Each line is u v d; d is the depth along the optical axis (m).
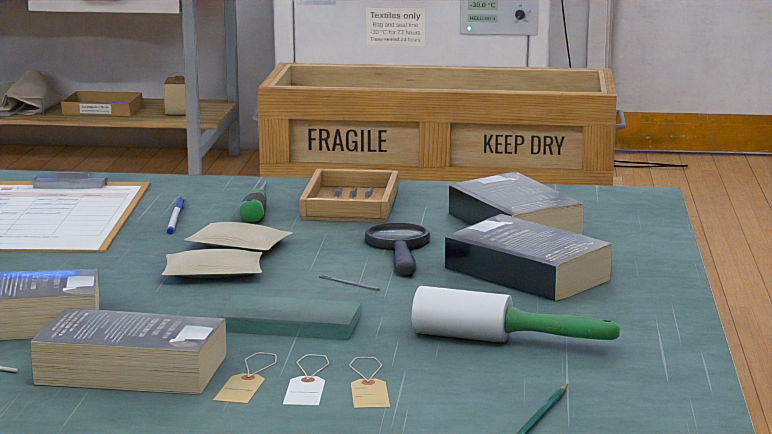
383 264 1.882
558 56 5.801
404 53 5.168
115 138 6.080
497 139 3.404
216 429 1.423
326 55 5.198
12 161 5.865
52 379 1.518
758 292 4.427
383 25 5.147
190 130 5.207
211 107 5.779
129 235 1.997
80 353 1.505
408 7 5.121
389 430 1.420
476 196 2.017
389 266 1.875
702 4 5.784
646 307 1.734
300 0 5.152
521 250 1.791
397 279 1.828
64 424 1.434
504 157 3.415
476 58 5.148
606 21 5.744
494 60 5.143
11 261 1.895
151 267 1.872
